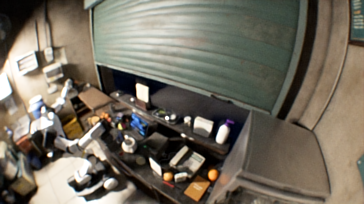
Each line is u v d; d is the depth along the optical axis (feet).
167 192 2.236
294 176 0.841
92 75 6.877
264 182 0.942
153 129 3.944
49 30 3.372
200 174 2.656
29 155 3.319
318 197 0.548
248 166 1.080
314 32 1.253
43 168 3.775
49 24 3.212
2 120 1.794
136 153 3.087
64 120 5.690
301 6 1.065
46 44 3.550
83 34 5.273
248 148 1.294
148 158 2.991
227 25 2.240
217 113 9.892
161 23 3.033
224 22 2.231
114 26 4.053
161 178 2.531
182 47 3.028
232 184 1.124
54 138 1.966
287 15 1.420
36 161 3.462
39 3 2.063
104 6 3.943
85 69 6.289
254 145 1.327
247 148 1.295
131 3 3.219
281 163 1.037
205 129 2.843
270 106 2.405
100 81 6.825
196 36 2.695
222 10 2.128
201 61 2.922
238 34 2.196
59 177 3.833
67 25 4.164
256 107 2.561
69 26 4.296
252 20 1.887
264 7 1.620
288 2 1.264
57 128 2.393
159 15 2.928
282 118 2.499
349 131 0.500
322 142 1.076
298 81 1.944
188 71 3.237
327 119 1.102
